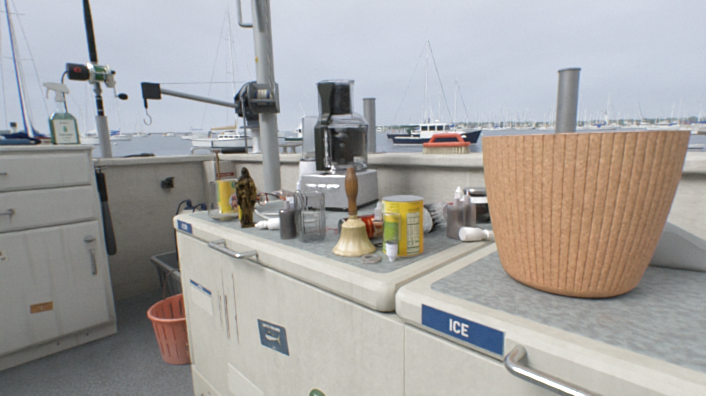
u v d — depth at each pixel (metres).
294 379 0.744
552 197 0.426
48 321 1.457
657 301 0.450
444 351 0.468
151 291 2.140
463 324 0.437
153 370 1.375
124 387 1.281
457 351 0.454
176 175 2.185
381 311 0.551
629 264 0.432
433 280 0.541
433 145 1.286
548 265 0.455
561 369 0.364
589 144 0.394
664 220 0.432
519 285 0.511
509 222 0.481
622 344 0.359
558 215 0.427
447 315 0.451
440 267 0.623
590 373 0.346
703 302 0.444
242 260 0.836
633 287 0.462
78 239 1.501
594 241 0.420
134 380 1.318
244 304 0.860
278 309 0.751
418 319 0.486
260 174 2.058
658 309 0.429
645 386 0.317
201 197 2.304
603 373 0.338
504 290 0.495
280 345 0.764
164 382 1.303
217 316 0.987
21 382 1.325
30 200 1.384
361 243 0.671
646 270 0.554
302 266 0.661
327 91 1.091
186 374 1.345
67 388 1.284
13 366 1.426
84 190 1.499
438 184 1.244
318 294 0.645
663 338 0.367
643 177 0.394
